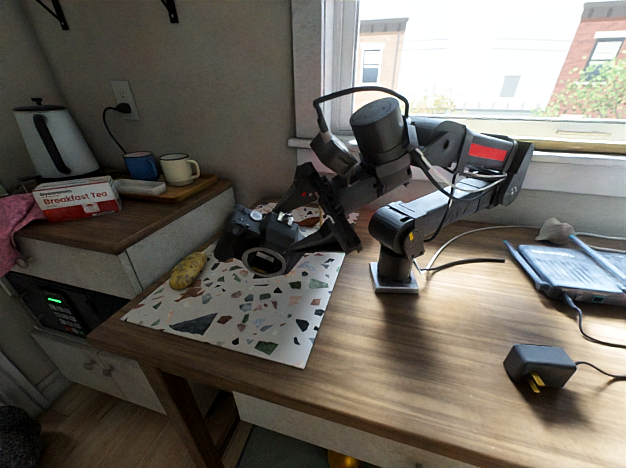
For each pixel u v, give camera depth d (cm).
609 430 28.8
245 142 82.9
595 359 36.2
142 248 59.4
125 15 74.0
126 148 96.8
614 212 65.2
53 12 79.2
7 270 61.6
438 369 34.9
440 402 31.3
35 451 81.0
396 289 47.2
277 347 37.5
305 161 79.0
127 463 86.5
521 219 71.8
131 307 44.5
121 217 63.3
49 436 93.1
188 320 41.7
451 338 39.2
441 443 27.9
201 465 67.3
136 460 87.2
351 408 30.7
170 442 91.6
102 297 75.6
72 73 87.7
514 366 32.8
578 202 66.2
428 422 29.4
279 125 77.3
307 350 37.1
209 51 72.6
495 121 69.6
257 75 72.2
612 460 26.5
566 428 28.9
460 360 36.1
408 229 41.1
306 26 62.4
